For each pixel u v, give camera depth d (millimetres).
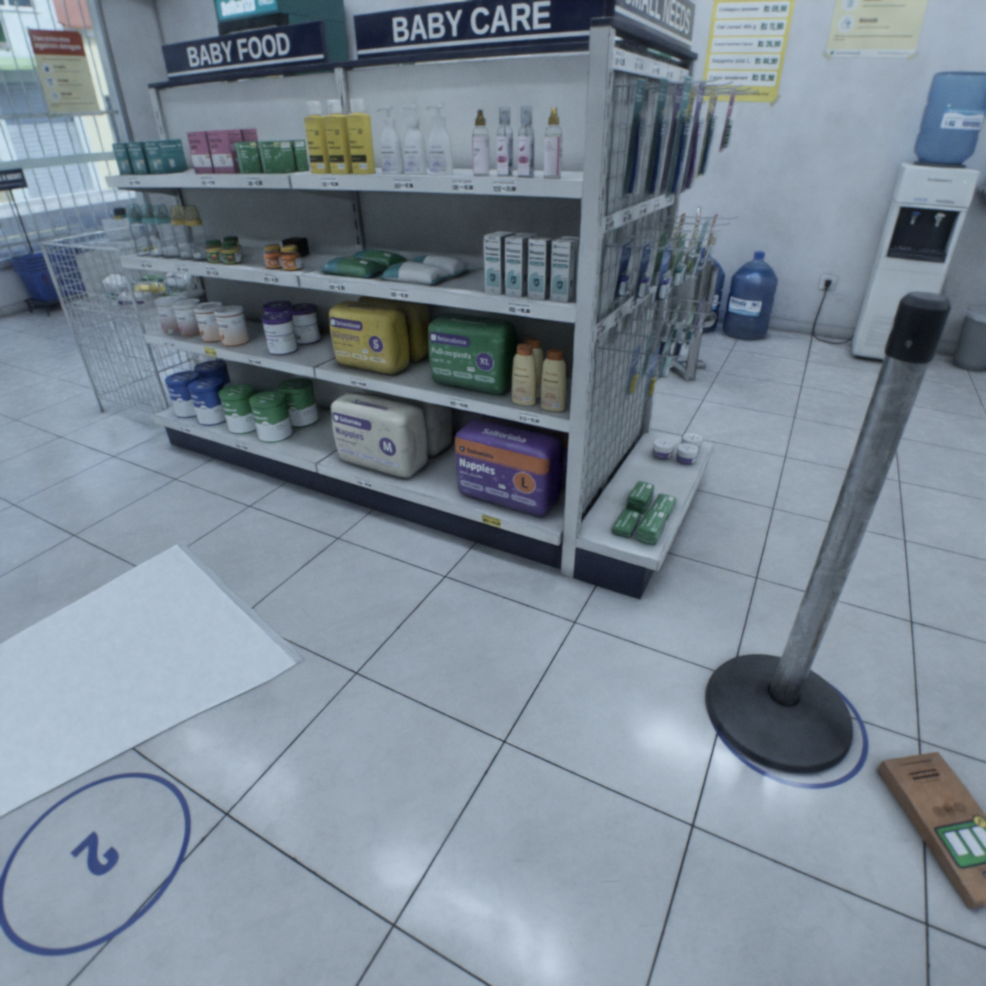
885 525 1922
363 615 1611
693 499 2072
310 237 2036
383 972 916
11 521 2012
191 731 1301
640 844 1084
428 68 1570
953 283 3153
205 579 1738
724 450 2371
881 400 905
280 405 2112
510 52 1442
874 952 917
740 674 1376
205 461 2356
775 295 3624
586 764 1227
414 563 1797
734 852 1066
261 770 1222
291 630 1566
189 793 1176
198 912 988
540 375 1633
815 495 2082
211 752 1257
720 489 2125
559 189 1303
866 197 3162
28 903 990
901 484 2136
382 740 1283
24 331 3999
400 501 1957
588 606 1629
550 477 1663
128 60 4654
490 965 924
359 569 1776
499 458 1676
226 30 3767
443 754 1253
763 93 3155
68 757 1237
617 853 1072
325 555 1835
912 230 2926
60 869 1042
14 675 1423
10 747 1254
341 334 1817
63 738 1276
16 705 1350
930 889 993
